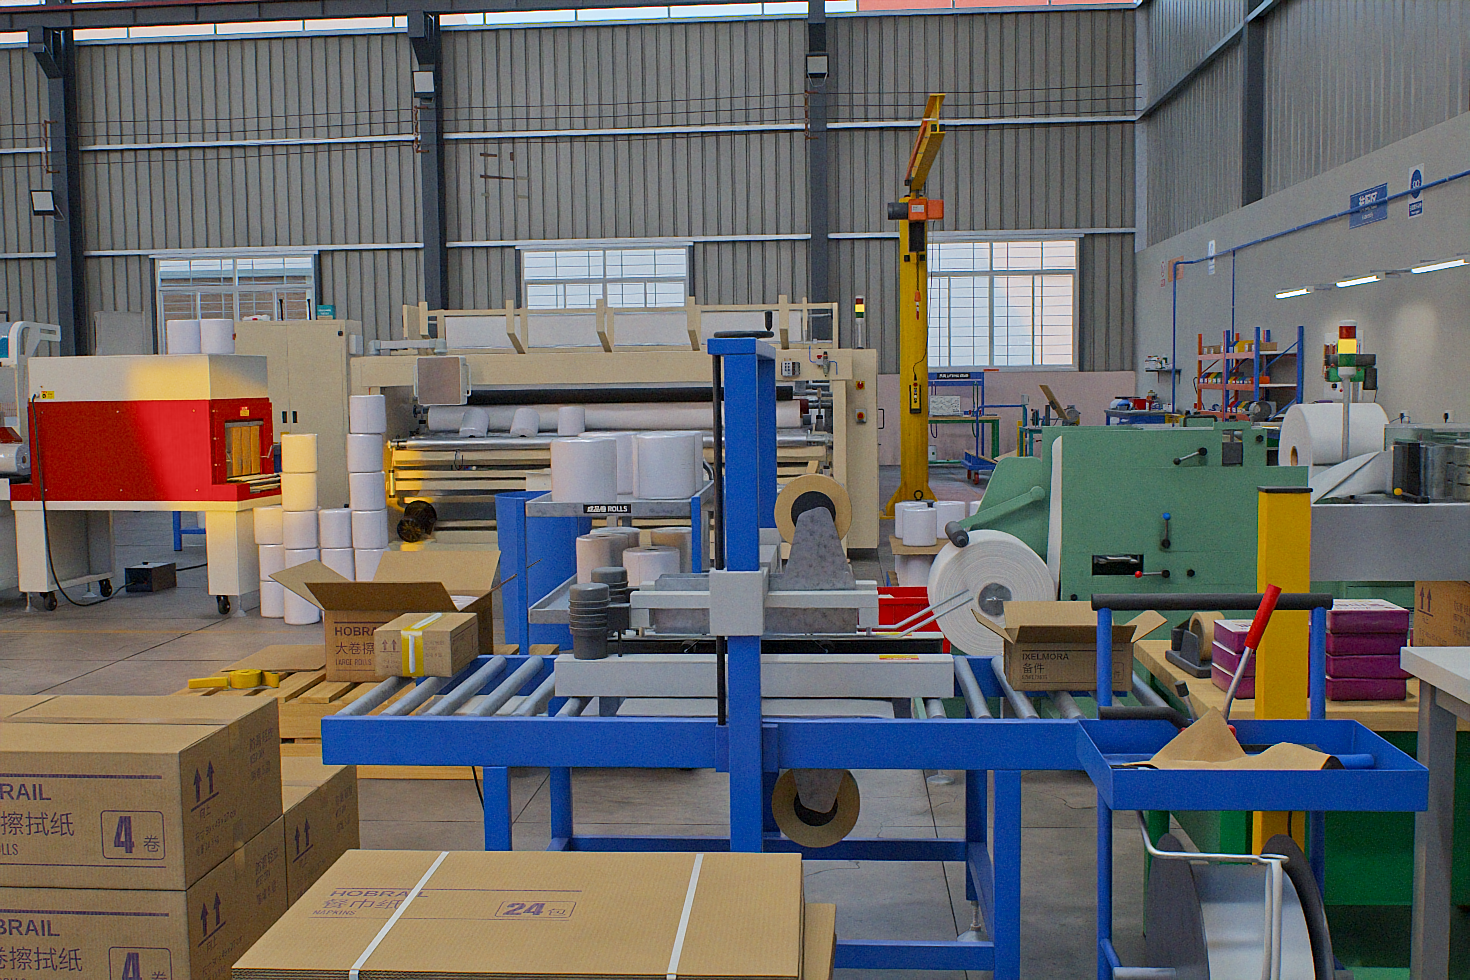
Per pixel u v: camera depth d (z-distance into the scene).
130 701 3.164
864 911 3.717
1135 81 22.063
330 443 14.274
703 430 10.876
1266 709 2.629
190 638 7.894
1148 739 2.349
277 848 3.186
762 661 2.993
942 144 22.505
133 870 2.743
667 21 22.489
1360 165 12.546
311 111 23.209
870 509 10.784
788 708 2.910
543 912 2.250
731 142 22.745
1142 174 22.117
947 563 4.964
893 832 4.362
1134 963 3.358
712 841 3.528
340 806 3.591
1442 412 10.876
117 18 22.448
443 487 10.799
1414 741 2.760
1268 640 2.619
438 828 4.461
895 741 2.813
